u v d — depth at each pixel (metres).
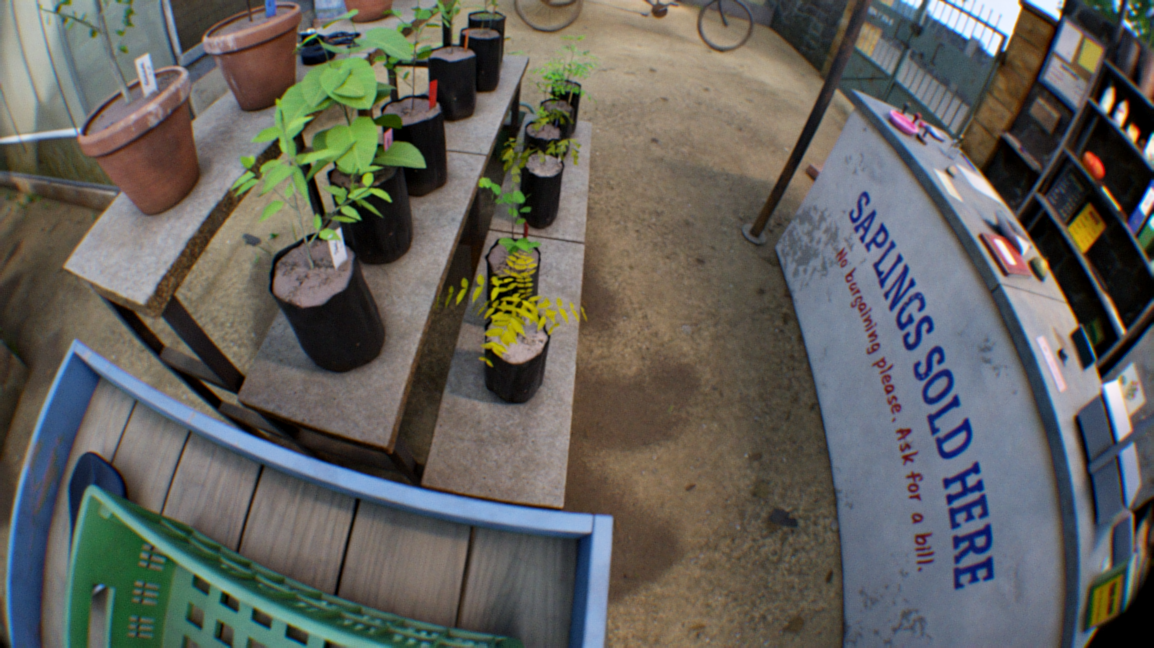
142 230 0.412
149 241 0.401
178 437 0.349
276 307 1.345
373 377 0.604
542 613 0.308
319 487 0.362
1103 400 0.265
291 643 0.226
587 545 0.320
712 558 0.942
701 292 1.631
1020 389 0.486
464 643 0.227
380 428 0.551
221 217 0.483
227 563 0.221
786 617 0.788
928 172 0.888
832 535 0.962
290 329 0.635
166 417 0.354
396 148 0.658
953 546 0.510
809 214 1.590
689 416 1.263
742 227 1.931
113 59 0.294
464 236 1.248
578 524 0.317
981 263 0.662
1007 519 0.387
